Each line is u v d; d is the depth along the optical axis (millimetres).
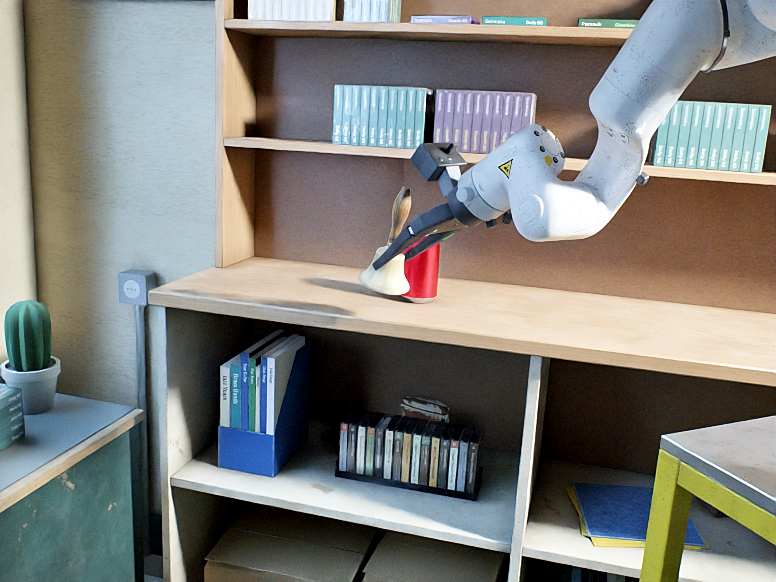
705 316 1331
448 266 1528
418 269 1294
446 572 1391
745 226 1361
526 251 1479
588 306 1359
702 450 795
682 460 802
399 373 1607
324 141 1505
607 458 1522
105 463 1341
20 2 1674
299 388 1495
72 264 1789
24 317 1323
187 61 1601
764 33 816
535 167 912
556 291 1463
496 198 973
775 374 1053
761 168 1236
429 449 1378
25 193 1758
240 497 1361
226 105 1448
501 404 1559
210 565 1467
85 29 1651
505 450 1578
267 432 1399
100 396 1847
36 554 1186
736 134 1232
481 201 983
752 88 1311
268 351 1400
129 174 1696
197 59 1594
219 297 1285
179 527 1451
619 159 923
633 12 1338
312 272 1515
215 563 1466
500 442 1577
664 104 818
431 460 1378
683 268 1405
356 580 1448
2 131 1667
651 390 1469
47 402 1379
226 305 1268
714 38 778
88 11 1640
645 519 1321
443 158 1043
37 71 1706
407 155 1359
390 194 1530
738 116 1226
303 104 1540
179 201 1676
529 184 909
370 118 1391
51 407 1397
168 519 1411
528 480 1199
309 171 1567
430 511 1324
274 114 1562
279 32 1439
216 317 1505
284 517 1626
